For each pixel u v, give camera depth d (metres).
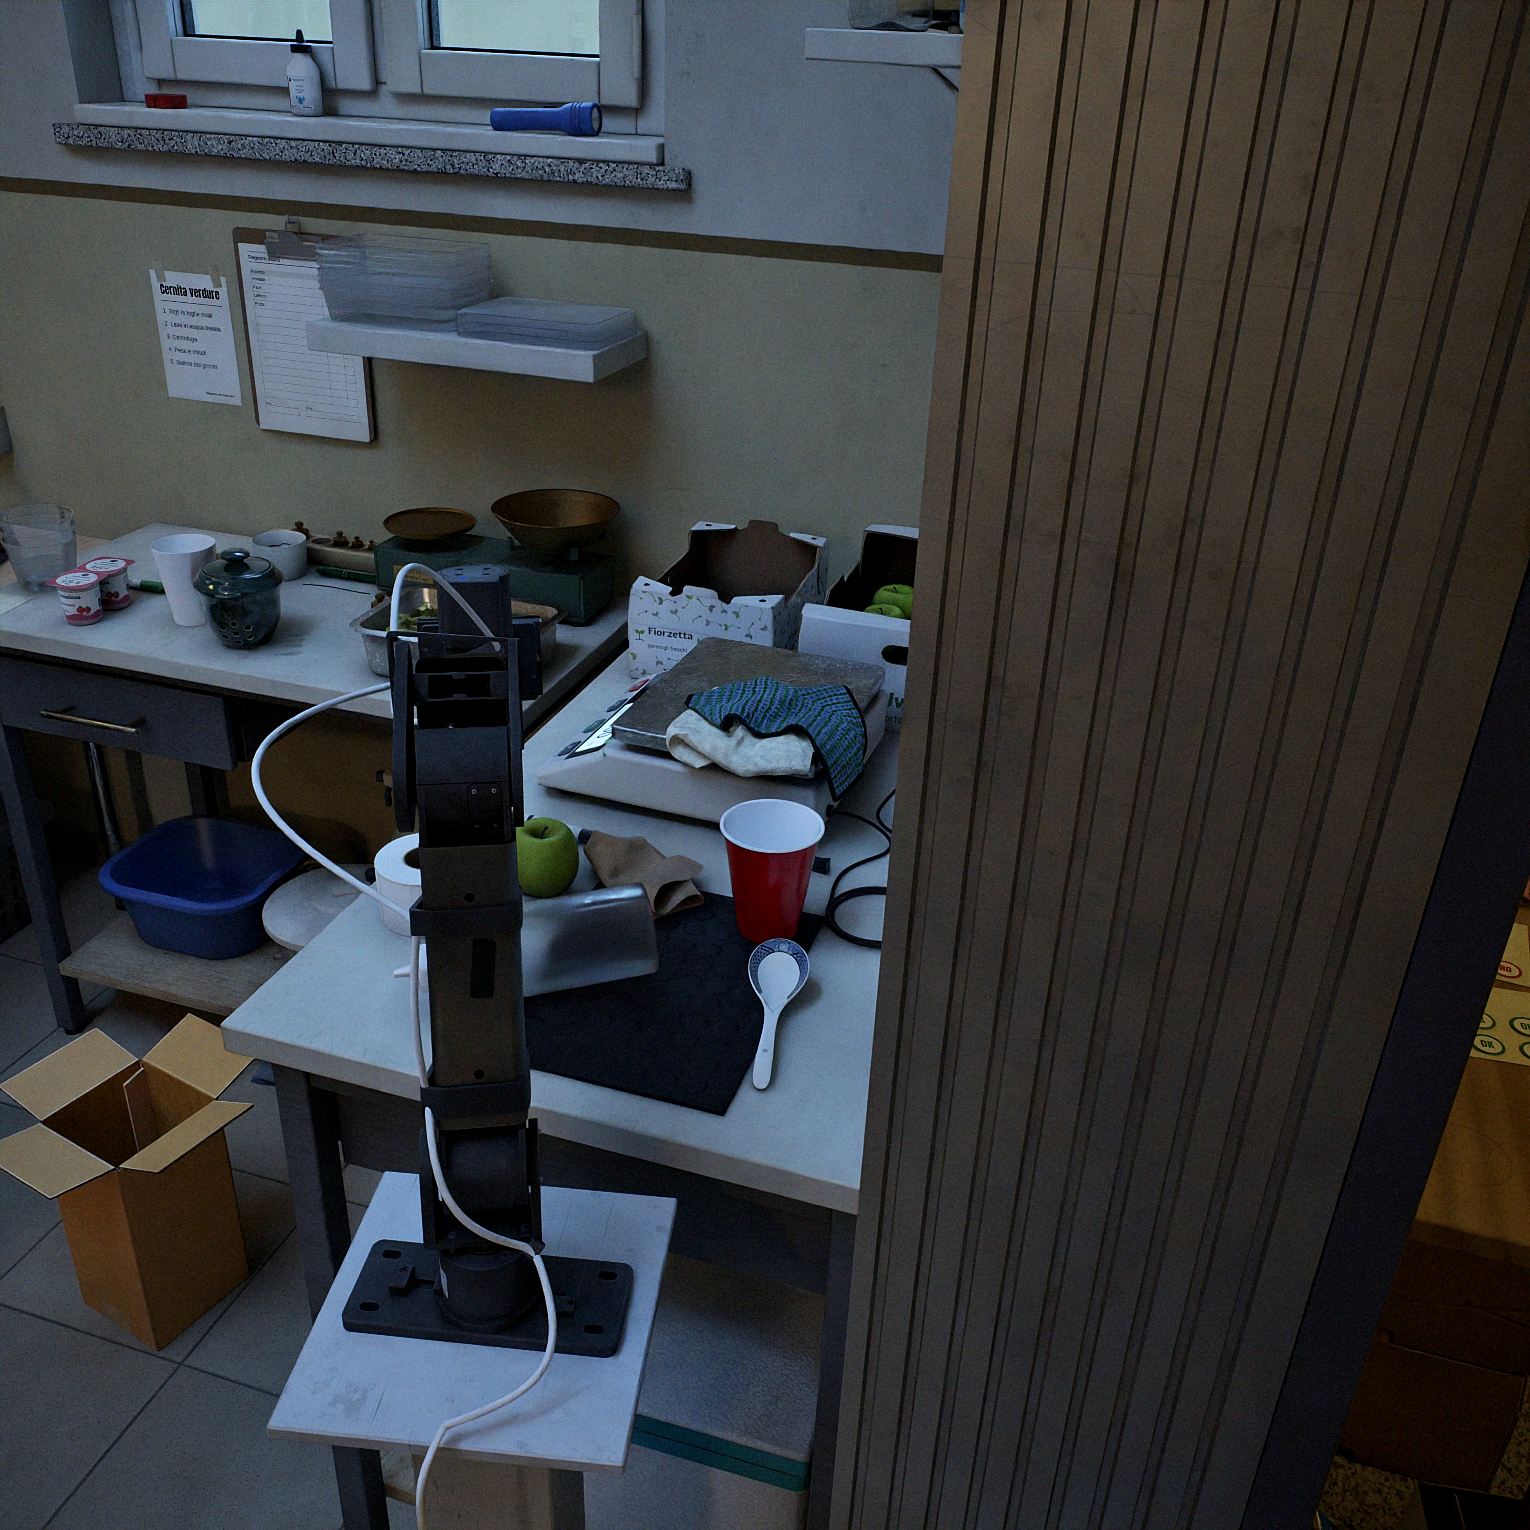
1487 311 0.486
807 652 1.762
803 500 2.170
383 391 2.309
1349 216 0.486
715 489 2.206
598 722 1.669
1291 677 0.566
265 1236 2.109
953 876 0.648
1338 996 0.615
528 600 2.063
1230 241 0.501
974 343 0.547
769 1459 1.339
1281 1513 0.756
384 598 2.251
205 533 2.495
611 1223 1.059
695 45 1.933
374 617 1.994
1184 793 0.596
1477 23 0.452
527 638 1.290
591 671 2.173
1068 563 0.574
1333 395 0.512
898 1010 0.690
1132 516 0.558
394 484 2.379
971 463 0.568
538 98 2.102
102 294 2.392
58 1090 1.885
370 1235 1.039
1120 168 0.506
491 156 2.061
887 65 1.871
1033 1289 0.741
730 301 2.071
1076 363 0.534
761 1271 1.226
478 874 0.885
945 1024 0.686
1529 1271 1.639
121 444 2.515
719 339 2.101
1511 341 0.491
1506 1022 1.106
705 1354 1.424
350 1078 1.194
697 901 1.403
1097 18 0.484
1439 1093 0.620
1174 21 0.477
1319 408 0.515
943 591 0.592
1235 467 0.533
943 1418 0.811
